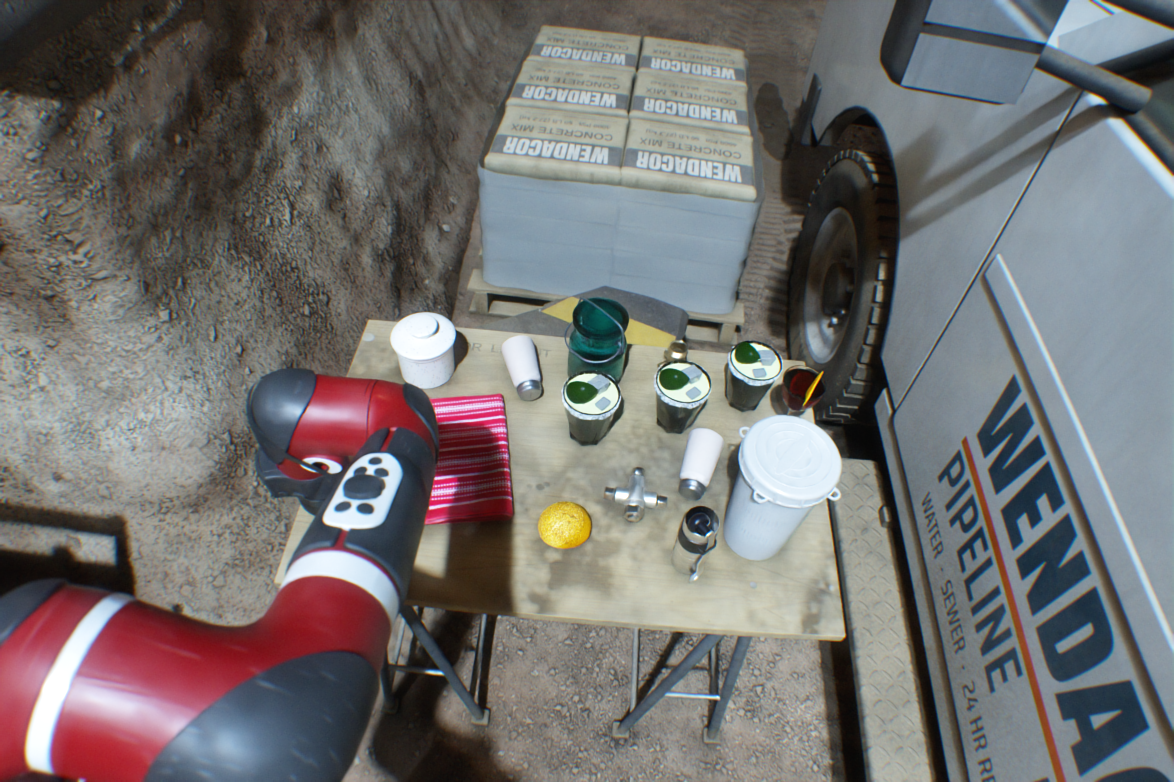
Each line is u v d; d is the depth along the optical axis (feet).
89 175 3.742
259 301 5.413
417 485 2.012
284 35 5.890
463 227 8.755
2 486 4.723
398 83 8.083
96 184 3.797
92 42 3.714
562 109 7.306
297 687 1.252
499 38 11.522
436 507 3.348
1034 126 3.356
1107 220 2.767
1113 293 2.709
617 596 3.171
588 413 3.441
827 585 3.268
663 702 5.378
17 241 3.733
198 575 4.974
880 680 4.272
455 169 9.133
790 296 7.794
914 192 4.792
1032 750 2.890
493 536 3.321
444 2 9.912
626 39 8.567
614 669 5.525
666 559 3.307
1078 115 2.983
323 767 1.221
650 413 3.864
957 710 3.545
